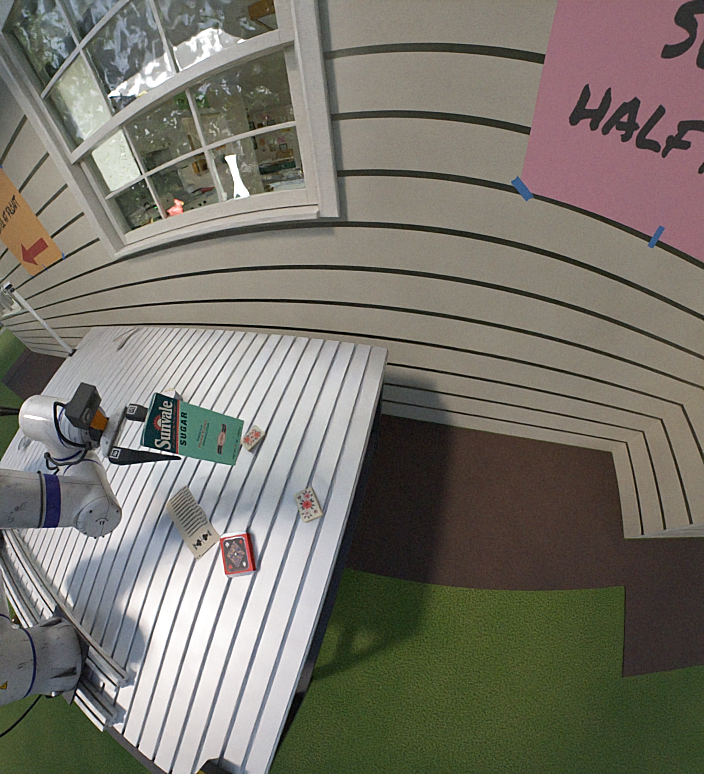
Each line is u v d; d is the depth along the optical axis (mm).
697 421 558
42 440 298
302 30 208
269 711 288
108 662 296
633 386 727
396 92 311
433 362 1027
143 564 465
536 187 391
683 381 571
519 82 219
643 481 838
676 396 641
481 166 404
